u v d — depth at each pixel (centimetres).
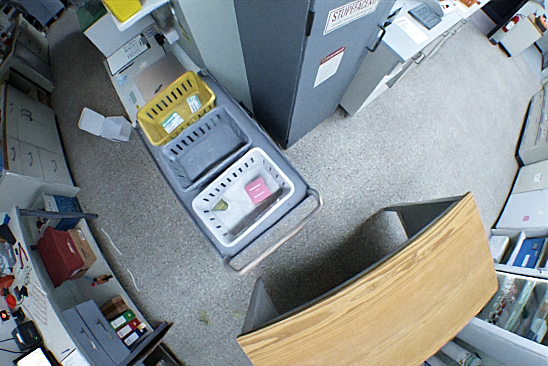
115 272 151.9
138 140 174.0
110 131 168.0
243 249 75.2
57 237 106.3
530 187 133.6
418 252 72.3
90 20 83.2
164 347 140.1
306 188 79.9
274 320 73.5
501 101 191.1
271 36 69.0
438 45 143.7
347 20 58.3
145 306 147.3
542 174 123.3
